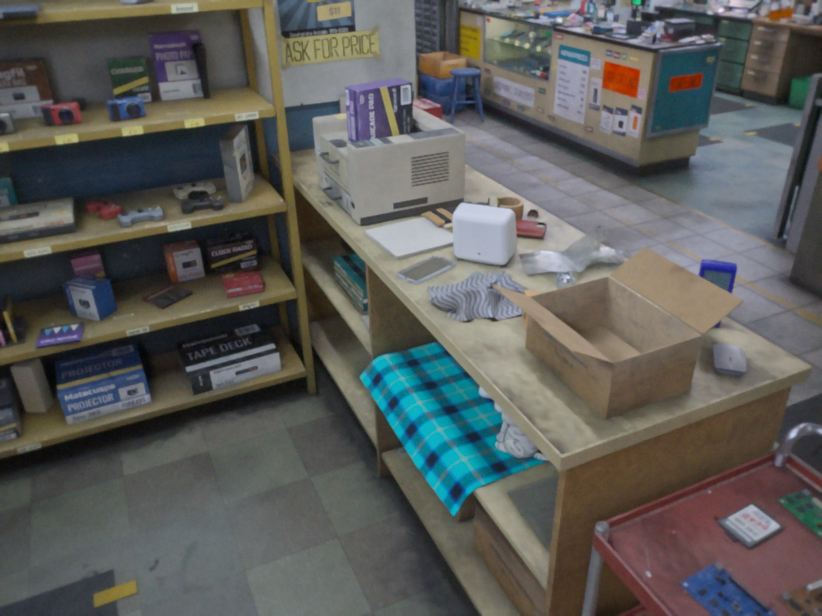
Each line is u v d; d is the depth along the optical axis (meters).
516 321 1.630
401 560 2.167
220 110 2.309
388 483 2.461
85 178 2.554
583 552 1.411
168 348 2.999
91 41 2.369
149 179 2.651
